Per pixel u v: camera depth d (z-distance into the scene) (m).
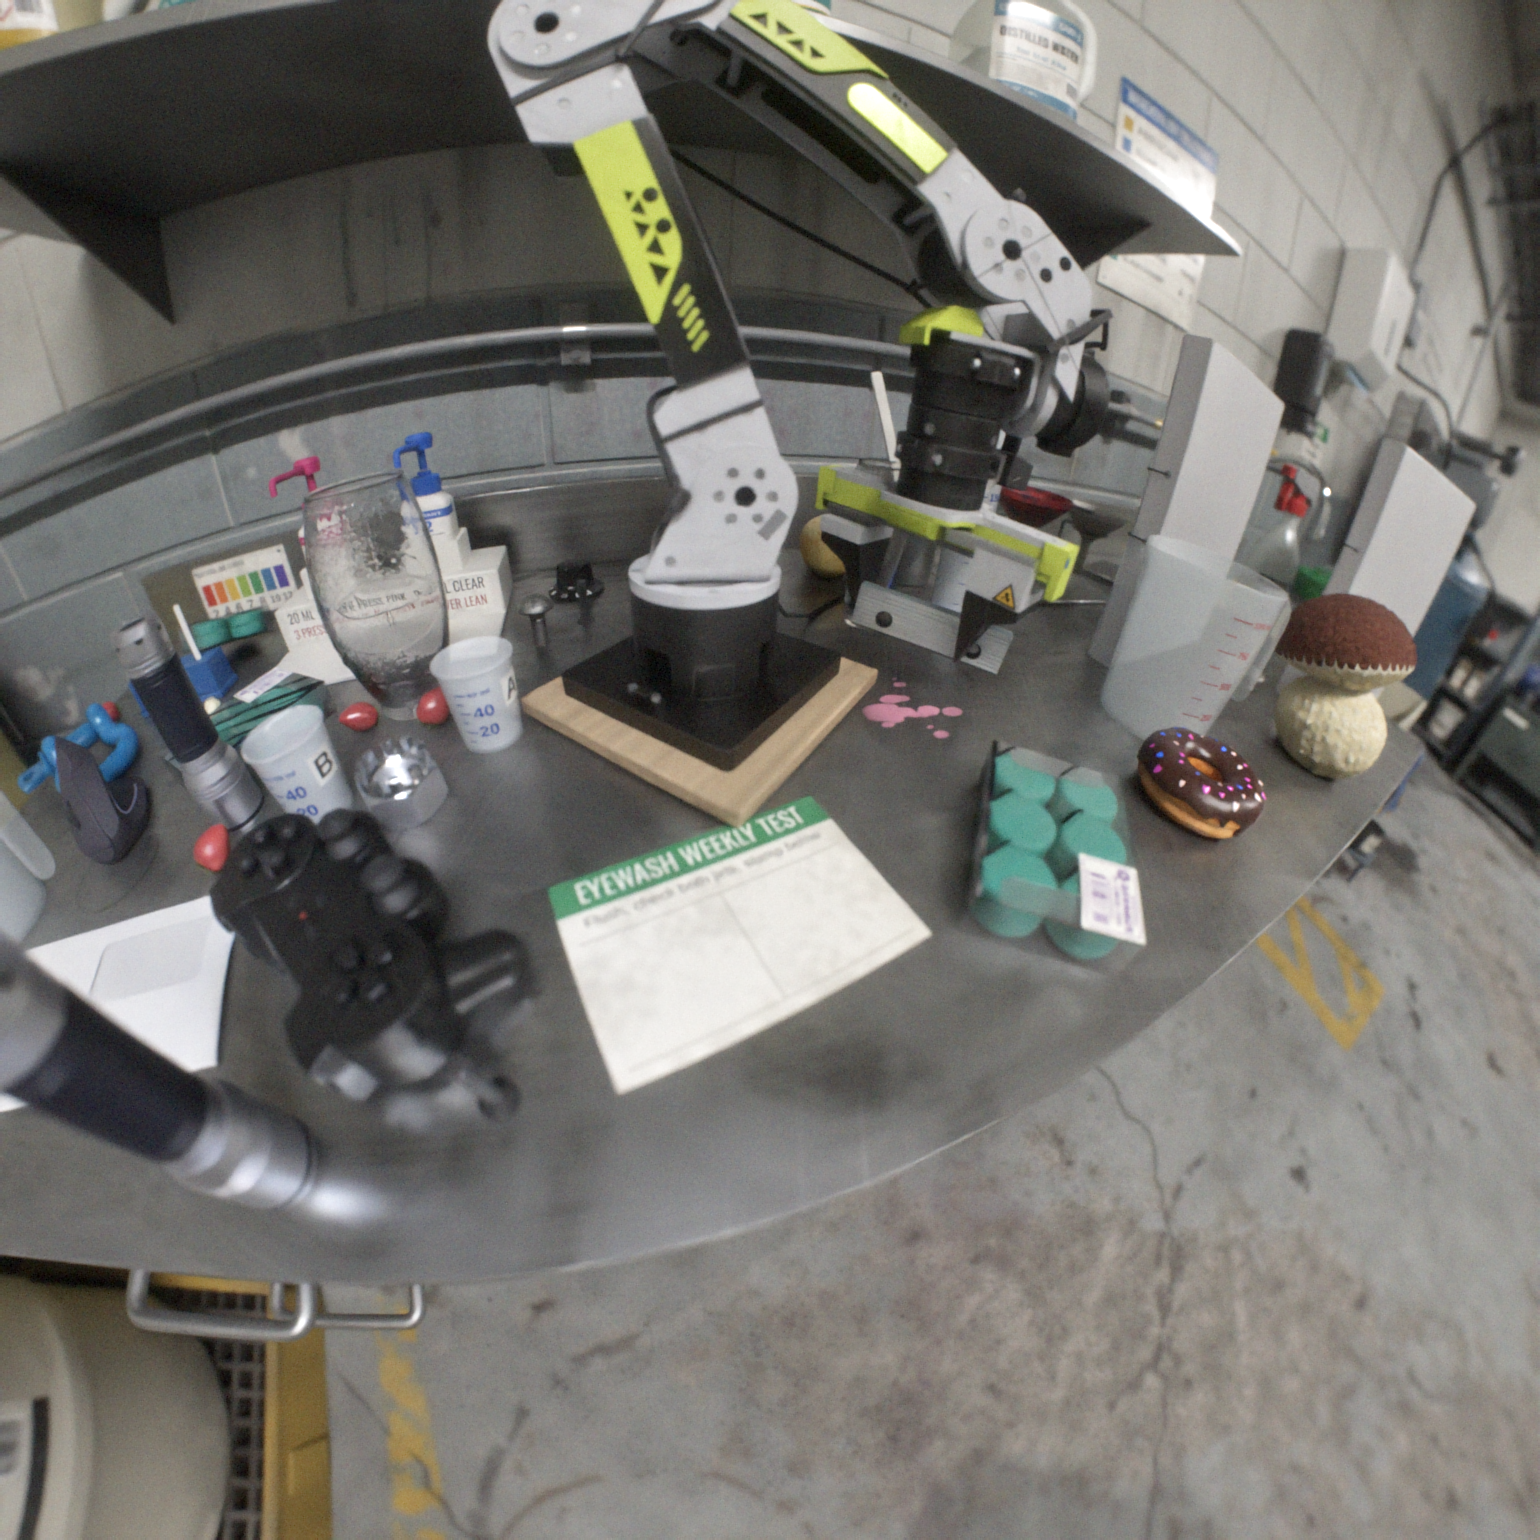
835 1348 0.533
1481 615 0.735
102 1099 0.053
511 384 0.459
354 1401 0.327
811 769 0.318
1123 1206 0.681
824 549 0.542
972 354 0.222
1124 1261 0.594
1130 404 0.657
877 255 0.475
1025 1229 0.679
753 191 0.397
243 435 0.362
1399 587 0.355
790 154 0.364
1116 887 0.216
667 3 0.096
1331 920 1.183
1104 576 0.700
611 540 0.587
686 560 0.274
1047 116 0.219
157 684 0.171
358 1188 0.117
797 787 0.304
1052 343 0.214
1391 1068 0.749
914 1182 0.770
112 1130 0.054
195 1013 0.144
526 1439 0.359
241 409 0.346
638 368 0.494
